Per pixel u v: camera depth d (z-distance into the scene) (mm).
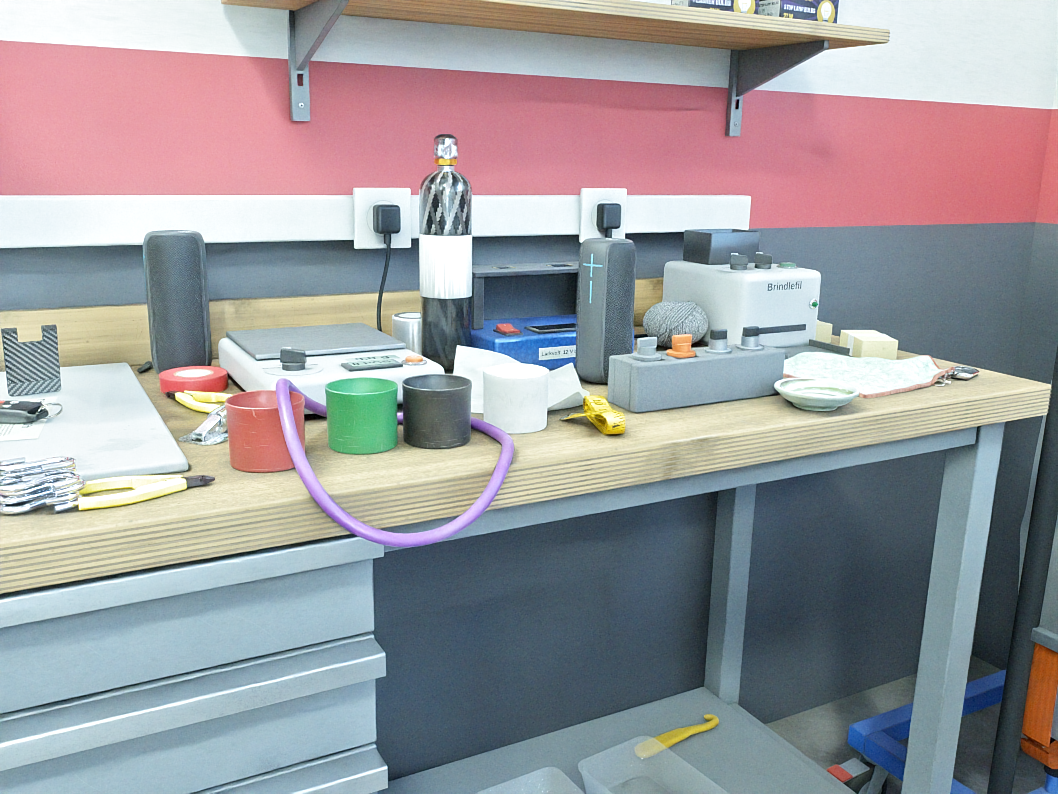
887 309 1966
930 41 1855
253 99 1289
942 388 1241
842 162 1817
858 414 1110
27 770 793
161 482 801
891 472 2087
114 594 761
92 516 752
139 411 1005
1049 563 1423
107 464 838
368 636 920
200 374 1173
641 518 1778
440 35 1391
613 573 1775
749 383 1158
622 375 1101
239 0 1197
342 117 1351
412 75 1385
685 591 1873
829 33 1427
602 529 1739
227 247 1316
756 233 1530
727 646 1843
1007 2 1932
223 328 1316
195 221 1246
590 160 1556
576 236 1576
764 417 1083
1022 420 2204
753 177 1723
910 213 1935
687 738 1729
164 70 1229
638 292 1633
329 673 868
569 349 1297
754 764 1658
